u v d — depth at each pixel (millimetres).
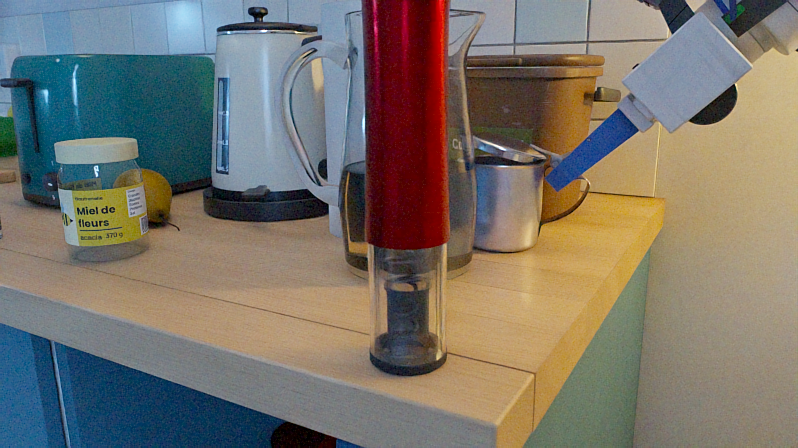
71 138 743
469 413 308
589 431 583
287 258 567
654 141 796
